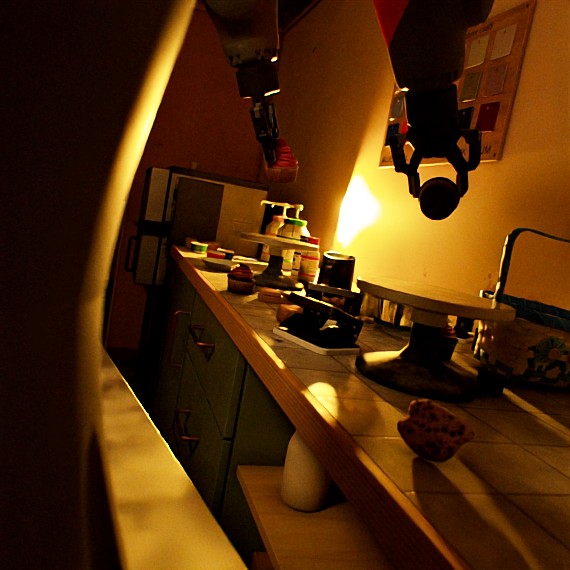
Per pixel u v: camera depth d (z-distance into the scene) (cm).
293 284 142.3
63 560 19.2
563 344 79.7
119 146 18.9
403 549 37.8
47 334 18.2
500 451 53.7
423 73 75.2
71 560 19.6
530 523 40.1
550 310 94.4
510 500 43.3
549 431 63.0
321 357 77.7
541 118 116.0
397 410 60.4
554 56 114.9
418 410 50.4
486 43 135.2
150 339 265.3
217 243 227.8
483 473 47.6
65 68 15.3
